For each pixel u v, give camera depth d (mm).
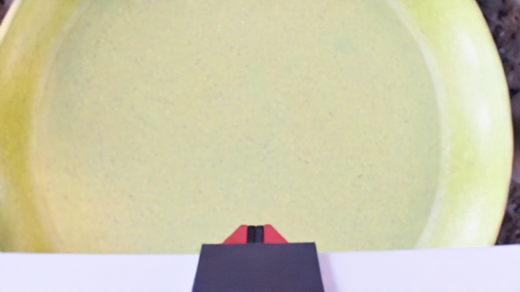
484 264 73
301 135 286
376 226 296
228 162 278
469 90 295
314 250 76
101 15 262
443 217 300
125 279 72
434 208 302
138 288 69
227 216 278
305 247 77
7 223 240
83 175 262
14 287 69
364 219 295
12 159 246
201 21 273
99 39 262
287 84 284
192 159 274
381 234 297
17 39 238
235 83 278
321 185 289
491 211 288
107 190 264
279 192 284
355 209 293
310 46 286
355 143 292
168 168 271
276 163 284
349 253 78
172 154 271
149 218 269
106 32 262
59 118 258
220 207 277
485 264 73
